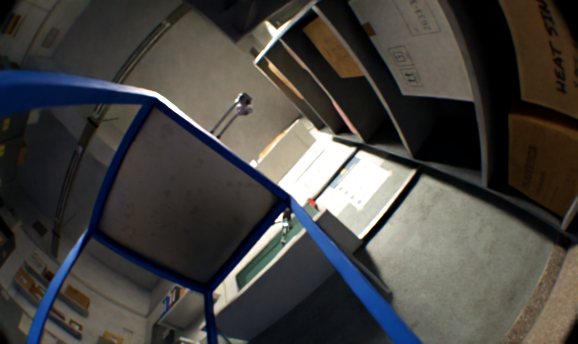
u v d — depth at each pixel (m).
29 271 0.878
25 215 1.268
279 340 0.871
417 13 0.287
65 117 1.273
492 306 0.328
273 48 1.133
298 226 1.356
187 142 0.545
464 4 0.201
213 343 0.502
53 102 0.094
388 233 0.877
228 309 0.819
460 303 0.441
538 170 0.228
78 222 2.143
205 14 0.386
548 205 0.217
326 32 0.619
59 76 0.093
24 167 1.348
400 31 0.376
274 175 1.973
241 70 2.392
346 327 0.709
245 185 0.652
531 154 0.235
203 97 2.359
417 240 0.742
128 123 2.100
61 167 1.793
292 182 1.830
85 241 0.426
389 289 0.684
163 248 0.625
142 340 1.953
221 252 0.710
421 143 0.832
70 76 0.114
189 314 1.472
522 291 0.250
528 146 0.235
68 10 0.776
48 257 1.418
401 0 0.289
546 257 0.212
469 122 0.670
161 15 1.718
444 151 0.724
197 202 0.616
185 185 0.584
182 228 0.627
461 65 0.301
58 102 0.103
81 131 1.430
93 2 1.101
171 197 0.580
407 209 0.873
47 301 0.165
